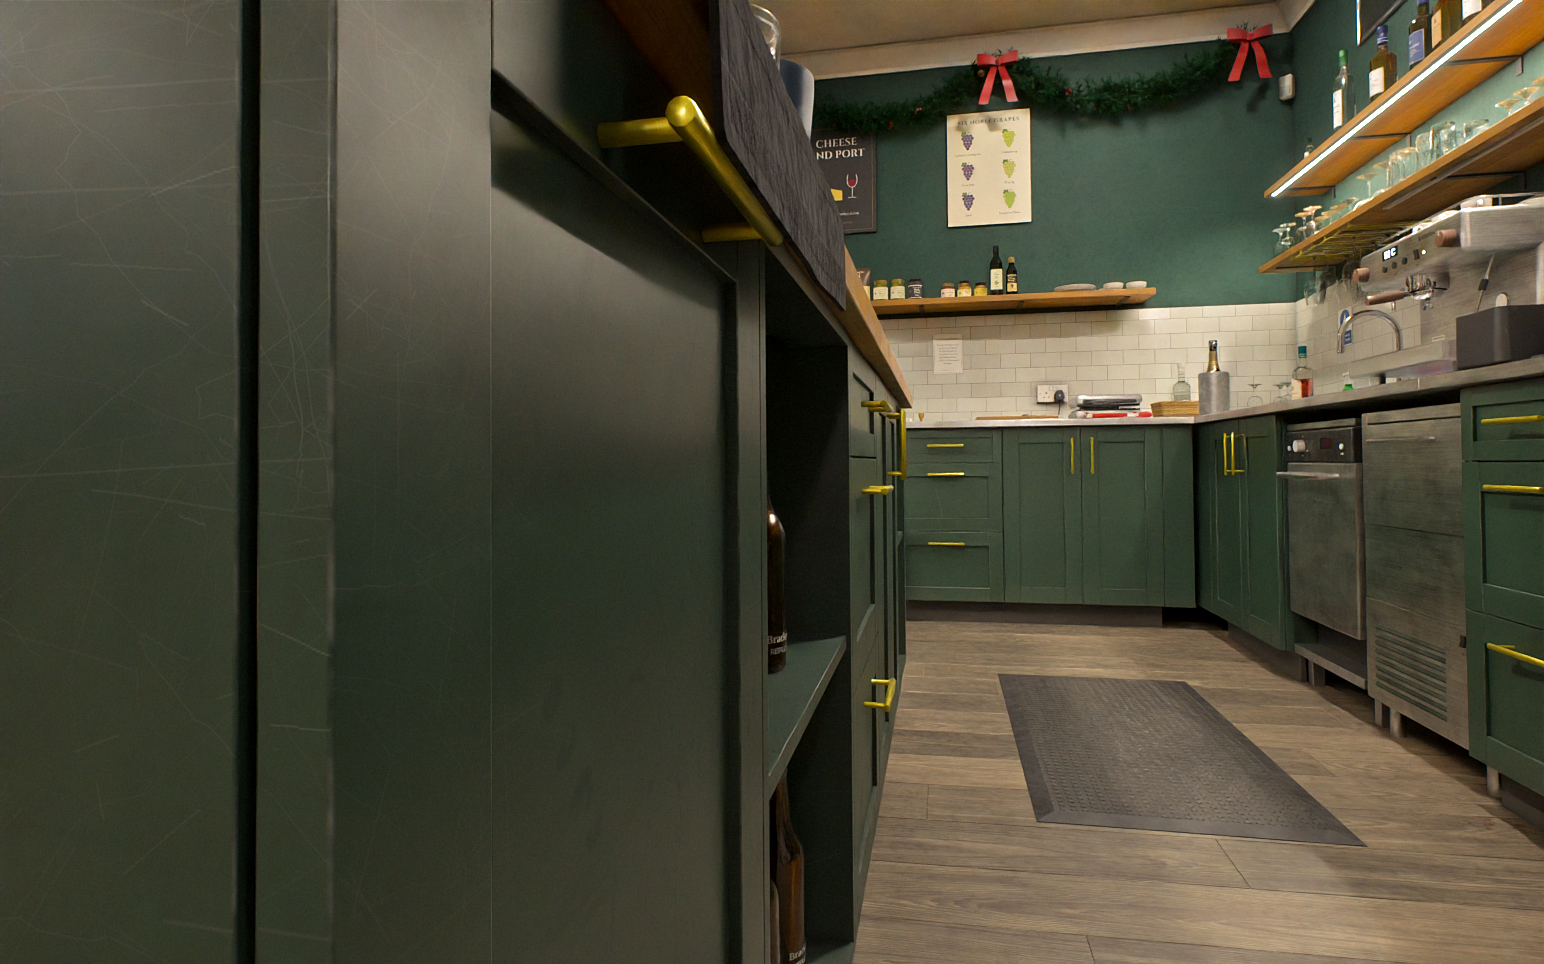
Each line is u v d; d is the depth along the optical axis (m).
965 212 4.374
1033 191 4.320
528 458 0.258
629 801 0.337
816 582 1.090
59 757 0.173
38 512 0.175
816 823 1.084
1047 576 3.686
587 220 0.303
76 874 0.171
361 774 0.171
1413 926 1.305
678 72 0.361
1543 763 1.551
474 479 0.213
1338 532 2.391
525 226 0.257
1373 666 2.225
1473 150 2.300
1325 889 1.419
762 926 0.540
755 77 0.356
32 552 0.175
